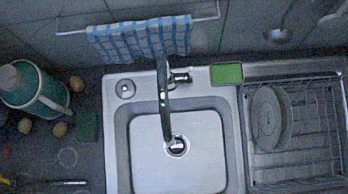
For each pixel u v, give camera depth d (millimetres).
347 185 1035
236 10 799
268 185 1029
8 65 831
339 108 1083
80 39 902
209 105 1229
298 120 1083
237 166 1064
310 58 1110
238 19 852
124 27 737
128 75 1135
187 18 730
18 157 1111
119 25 736
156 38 804
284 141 940
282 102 954
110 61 946
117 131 1136
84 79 1145
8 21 747
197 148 1252
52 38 876
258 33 955
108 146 1098
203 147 1251
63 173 1093
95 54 1030
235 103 1100
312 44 1075
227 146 1197
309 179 1049
